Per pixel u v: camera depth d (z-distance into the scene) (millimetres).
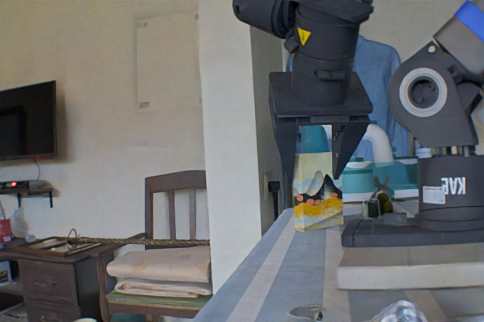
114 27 2205
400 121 301
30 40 2355
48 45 2317
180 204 2113
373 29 1880
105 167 2216
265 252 369
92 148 2236
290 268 308
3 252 1892
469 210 265
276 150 1521
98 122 2227
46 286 1841
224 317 214
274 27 380
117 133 2198
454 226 266
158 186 1962
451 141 264
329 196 477
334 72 363
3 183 2119
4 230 2180
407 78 283
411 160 750
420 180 299
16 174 2377
